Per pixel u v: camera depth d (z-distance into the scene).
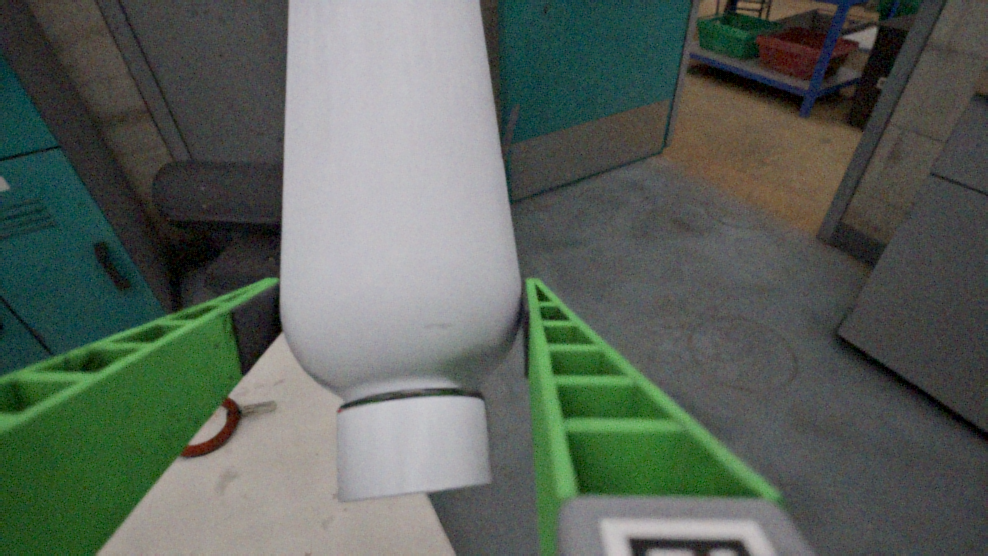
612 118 2.125
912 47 1.412
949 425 1.261
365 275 0.121
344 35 0.148
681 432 0.067
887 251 1.231
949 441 1.229
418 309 0.121
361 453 0.123
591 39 1.860
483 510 1.154
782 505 0.053
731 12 3.155
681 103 2.852
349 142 0.134
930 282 1.171
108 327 1.441
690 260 1.796
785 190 2.117
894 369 1.316
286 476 0.434
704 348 1.487
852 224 1.735
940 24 1.346
